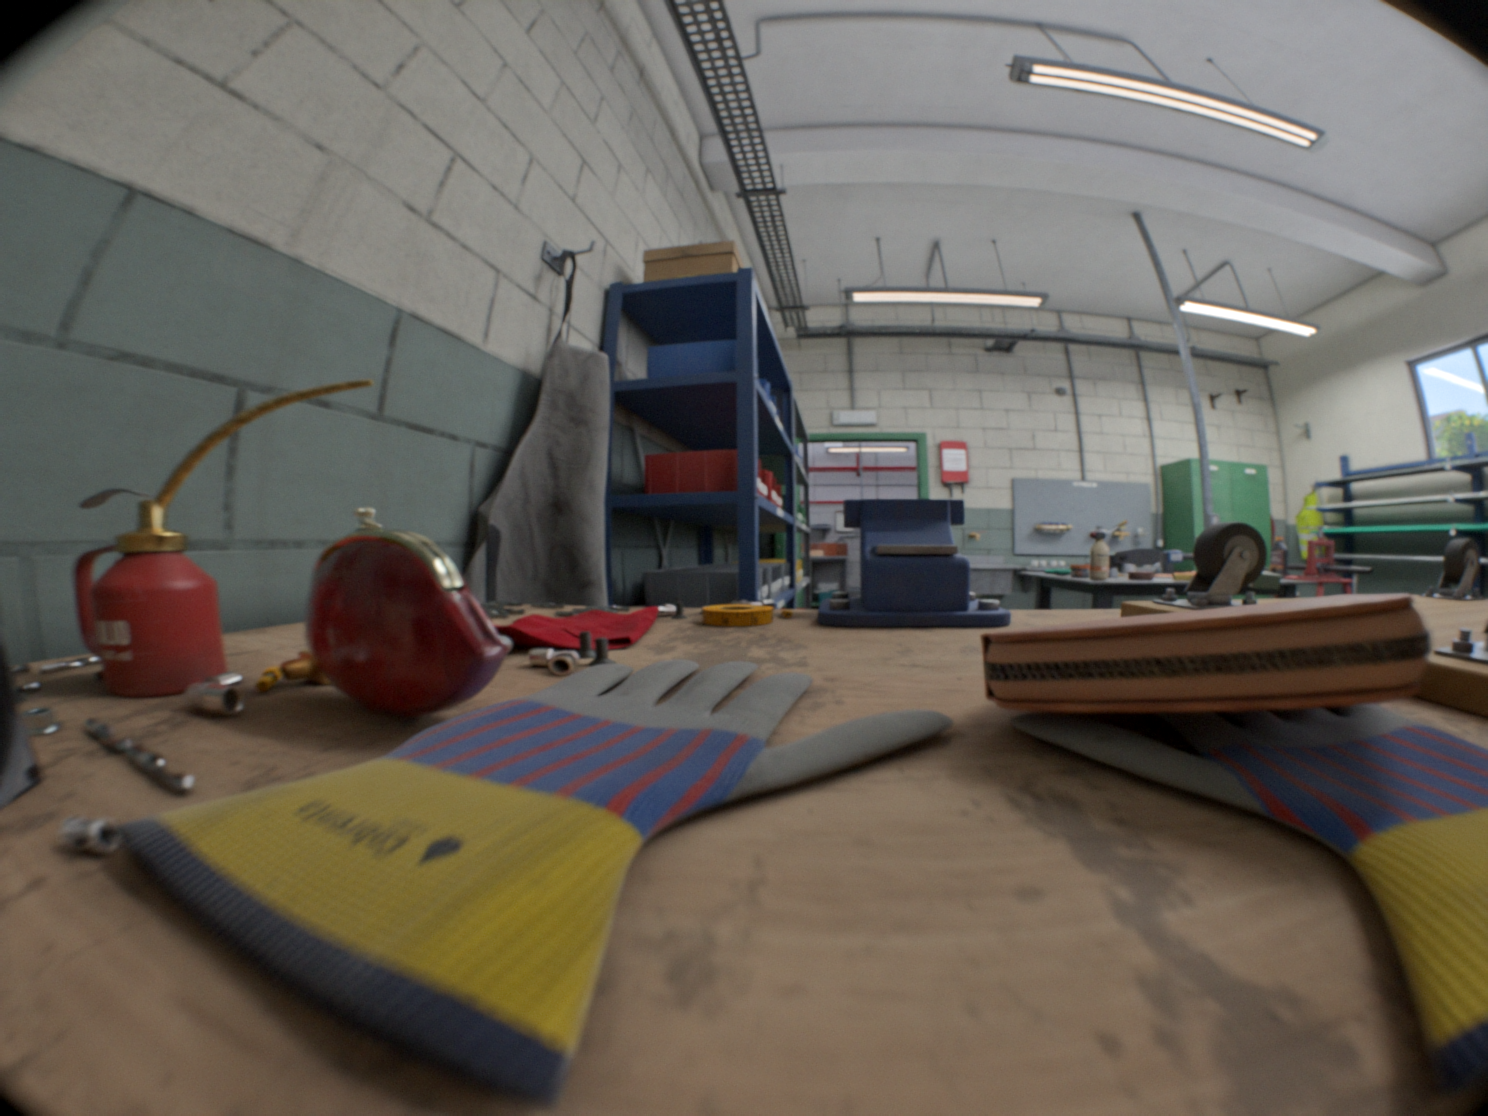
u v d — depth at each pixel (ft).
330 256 1.327
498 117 1.831
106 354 0.686
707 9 2.242
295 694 0.662
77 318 0.555
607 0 2.082
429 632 0.522
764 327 4.527
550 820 0.298
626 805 0.348
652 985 0.193
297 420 1.430
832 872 0.309
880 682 0.851
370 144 1.200
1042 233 8.131
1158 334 11.428
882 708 0.704
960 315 12.413
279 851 0.212
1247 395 11.084
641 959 0.215
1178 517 11.217
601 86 2.722
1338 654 0.275
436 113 1.414
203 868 0.176
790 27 3.172
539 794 0.339
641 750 0.484
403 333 1.843
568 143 2.618
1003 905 0.250
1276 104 2.294
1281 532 11.287
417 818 0.277
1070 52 2.842
